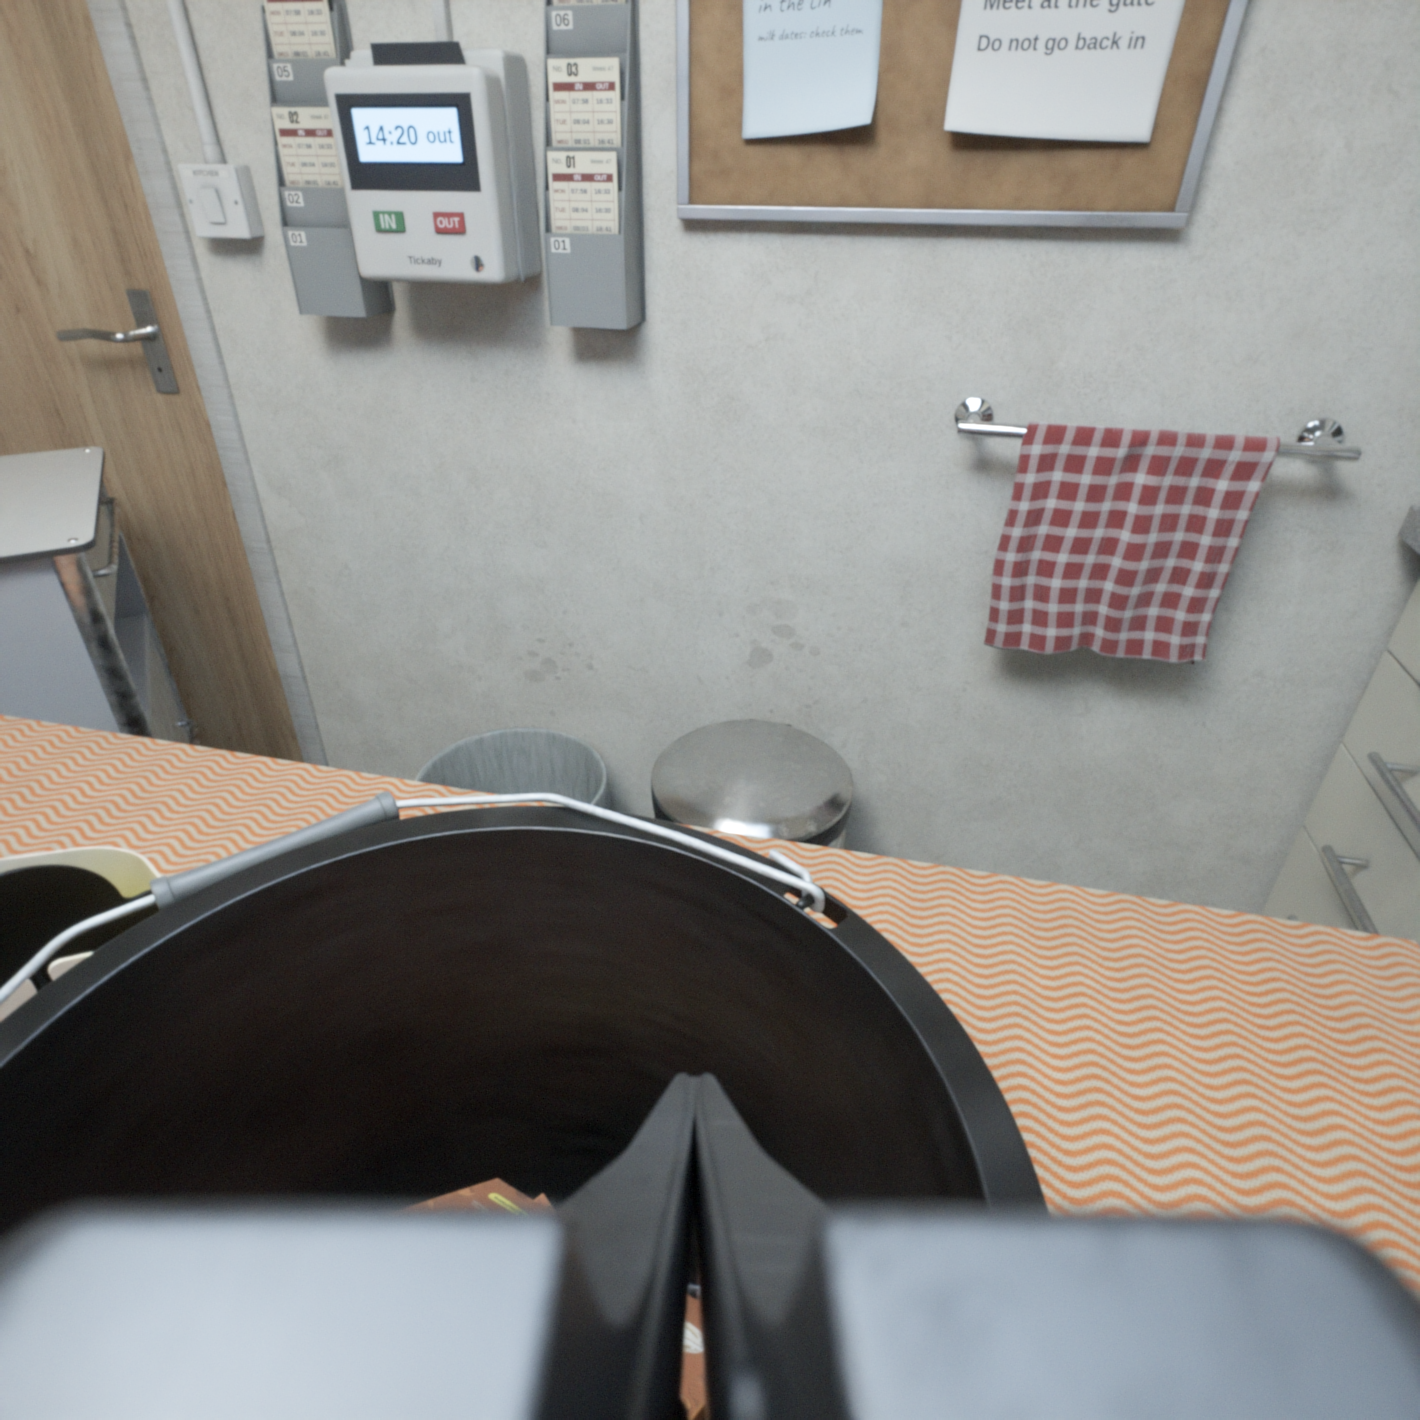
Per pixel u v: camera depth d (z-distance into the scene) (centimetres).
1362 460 104.0
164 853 75.2
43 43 118.9
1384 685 110.8
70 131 123.9
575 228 107.2
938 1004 29.7
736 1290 6.7
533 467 131.7
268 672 167.3
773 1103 37.1
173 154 121.6
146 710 120.7
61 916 48.1
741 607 134.7
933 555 123.0
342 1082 39.0
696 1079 13.2
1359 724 115.3
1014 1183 24.5
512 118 103.4
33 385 147.5
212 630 165.5
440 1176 43.9
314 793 82.4
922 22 92.5
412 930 38.3
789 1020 35.1
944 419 113.5
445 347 125.6
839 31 94.5
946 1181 26.7
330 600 154.4
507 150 104.0
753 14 95.6
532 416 127.6
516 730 153.9
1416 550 100.9
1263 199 94.2
